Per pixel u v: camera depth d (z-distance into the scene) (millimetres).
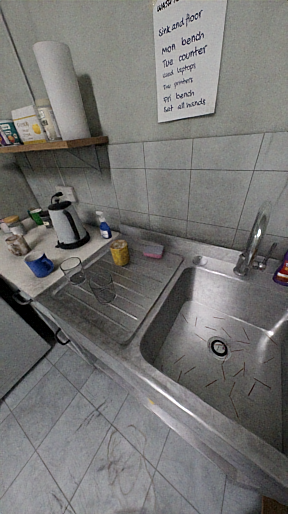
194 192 623
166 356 618
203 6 377
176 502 727
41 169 1067
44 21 575
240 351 609
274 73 379
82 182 927
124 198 827
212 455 697
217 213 621
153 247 782
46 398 1063
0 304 905
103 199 914
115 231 1031
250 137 455
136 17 448
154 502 732
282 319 596
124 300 588
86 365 1197
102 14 482
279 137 426
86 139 611
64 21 543
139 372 401
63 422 966
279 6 331
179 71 461
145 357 510
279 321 607
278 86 387
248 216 570
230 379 545
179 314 752
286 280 550
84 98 654
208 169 555
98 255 814
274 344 618
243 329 672
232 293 657
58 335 1235
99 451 864
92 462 837
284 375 526
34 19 589
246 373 555
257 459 283
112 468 817
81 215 1120
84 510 731
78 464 836
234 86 423
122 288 635
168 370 581
